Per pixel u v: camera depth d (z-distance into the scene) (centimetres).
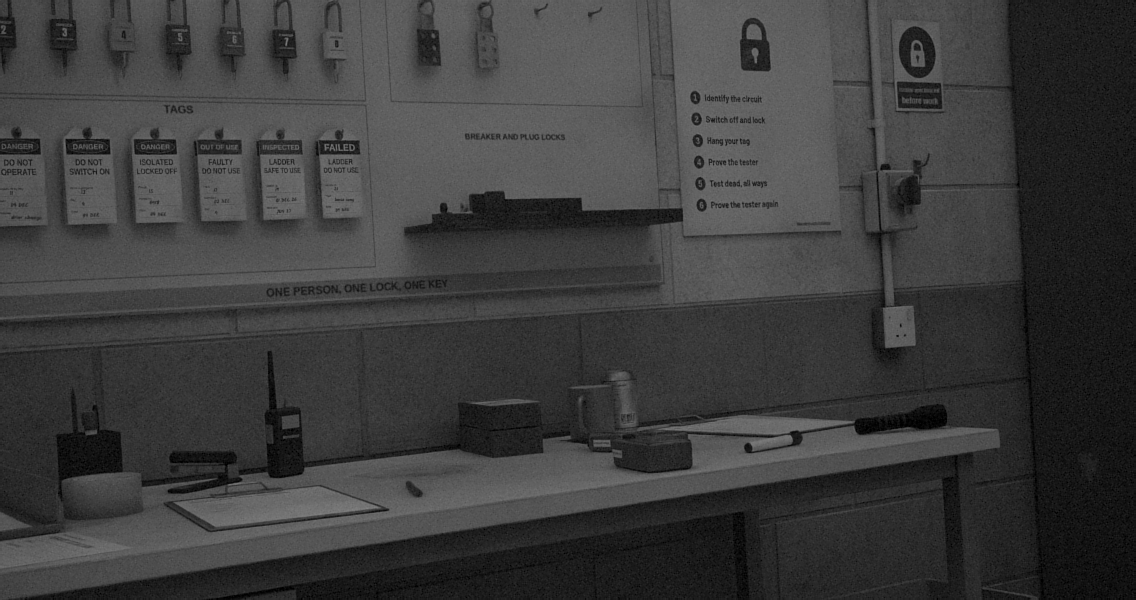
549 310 278.4
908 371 327.8
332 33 251.6
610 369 285.3
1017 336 346.8
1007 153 346.8
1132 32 319.4
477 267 268.7
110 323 234.7
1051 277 340.7
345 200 252.2
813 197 313.6
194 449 241.3
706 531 297.0
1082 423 335.6
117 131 234.6
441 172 265.3
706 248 298.7
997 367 342.9
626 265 286.2
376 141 258.6
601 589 282.8
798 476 221.2
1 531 185.1
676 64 295.3
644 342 289.8
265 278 247.1
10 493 210.9
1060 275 338.6
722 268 300.7
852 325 319.2
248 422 246.3
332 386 254.5
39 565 164.0
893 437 241.8
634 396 274.7
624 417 273.2
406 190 261.5
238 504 202.8
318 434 252.9
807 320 312.5
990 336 342.0
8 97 225.9
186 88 240.8
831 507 314.6
